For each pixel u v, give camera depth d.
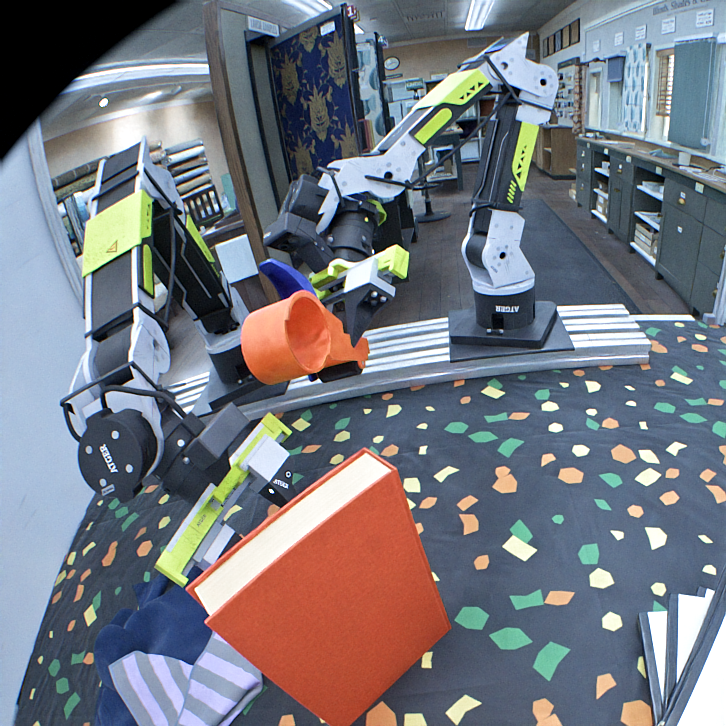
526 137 0.436
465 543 0.499
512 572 0.477
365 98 1.153
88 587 0.469
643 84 2.358
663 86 2.220
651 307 2.510
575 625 0.442
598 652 0.426
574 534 0.505
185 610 0.445
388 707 0.396
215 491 0.339
